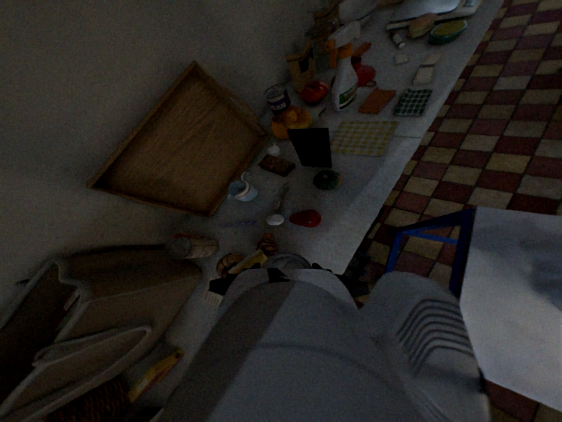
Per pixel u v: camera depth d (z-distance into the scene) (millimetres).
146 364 464
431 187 1028
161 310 406
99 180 376
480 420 58
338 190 452
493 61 1173
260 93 623
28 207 321
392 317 70
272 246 422
